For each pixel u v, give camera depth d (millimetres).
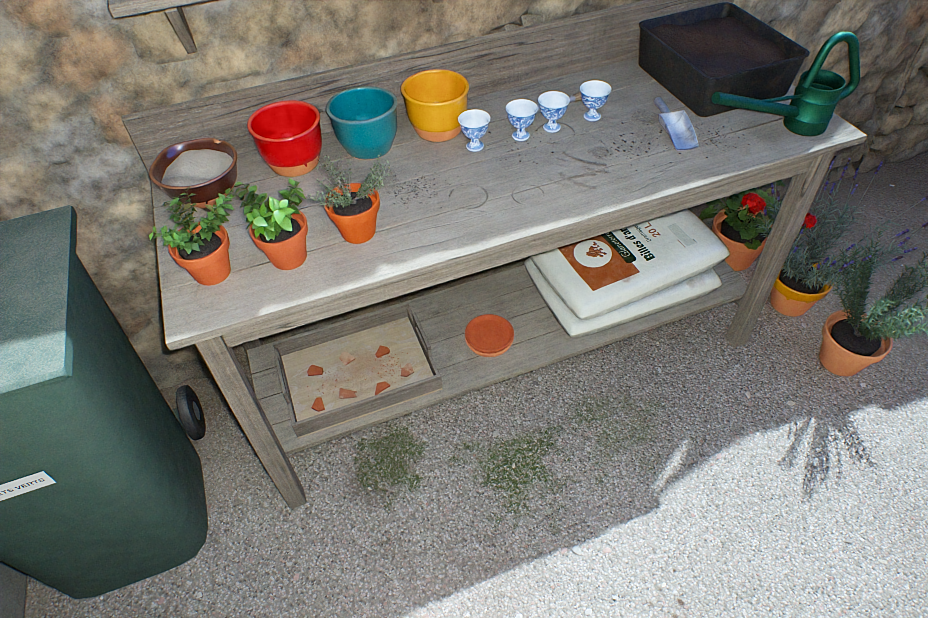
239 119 1578
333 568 1792
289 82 1559
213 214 1234
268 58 1564
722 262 2211
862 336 2066
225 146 1501
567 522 1853
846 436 2000
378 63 1608
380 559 1804
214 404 2175
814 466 1938
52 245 1330
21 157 1520
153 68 1480
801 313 2302
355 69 1597
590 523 1849
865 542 1782
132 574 1736
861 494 1874
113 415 1360
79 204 1643
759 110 1514
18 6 1298
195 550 1807
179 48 1464
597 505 1883
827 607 1674
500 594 1728
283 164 1515
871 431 2008
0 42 1340
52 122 1484
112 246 1756
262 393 1924
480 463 1986
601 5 1793
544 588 1735
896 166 2880
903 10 2239
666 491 1903
